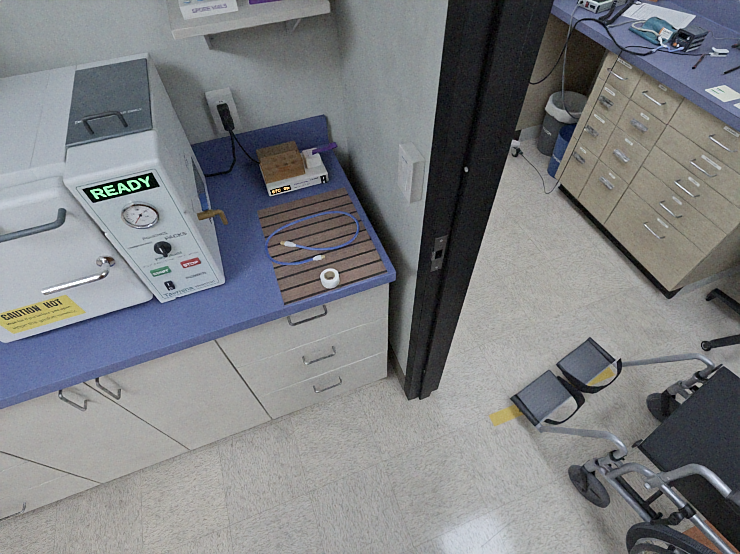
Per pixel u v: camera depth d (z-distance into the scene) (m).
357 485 1.561
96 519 1.509
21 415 1.006
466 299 2.061
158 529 1.486
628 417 1.694
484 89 0.629
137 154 0.723
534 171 2.645
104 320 0.982
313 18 1.097
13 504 1.356
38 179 0.723
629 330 1.937
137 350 0.932
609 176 2.062
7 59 0.929
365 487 1.556
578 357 1.753
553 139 2.624
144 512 1.520
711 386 1.278
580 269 2.161
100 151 0.730
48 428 1.092
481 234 0.960
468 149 0.731
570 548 1.428
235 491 1.556
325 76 1.230
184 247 0.883
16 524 1.505
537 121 2.742
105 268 0.815
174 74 1.077
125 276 0.885
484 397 1.757
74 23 0.924
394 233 1.216
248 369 1.242
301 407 1.629
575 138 2.202
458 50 0.579
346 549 1.439
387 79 0.899
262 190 1.252
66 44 0.947
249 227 1.159
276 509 1.518
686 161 1.673
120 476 1.498
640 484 1.544
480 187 0.800
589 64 2.527
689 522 1.467
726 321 1.956
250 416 1.514
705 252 1.712
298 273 1.054
